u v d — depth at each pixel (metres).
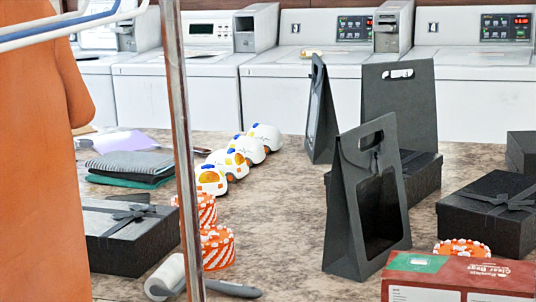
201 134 2.414
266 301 1.332
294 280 1.403
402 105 1.963
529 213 1.434
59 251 1.150
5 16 1.010
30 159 1.089
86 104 1.186
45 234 1.126
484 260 1.210
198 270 0.874
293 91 3.397
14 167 1.044
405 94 1.961
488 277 1.153
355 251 1.365
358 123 3.331
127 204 1.610
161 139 2.386
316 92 2.058
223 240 1.477
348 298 1.325
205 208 1.661
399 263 1.218
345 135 1.335
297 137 2.316
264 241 1.581
